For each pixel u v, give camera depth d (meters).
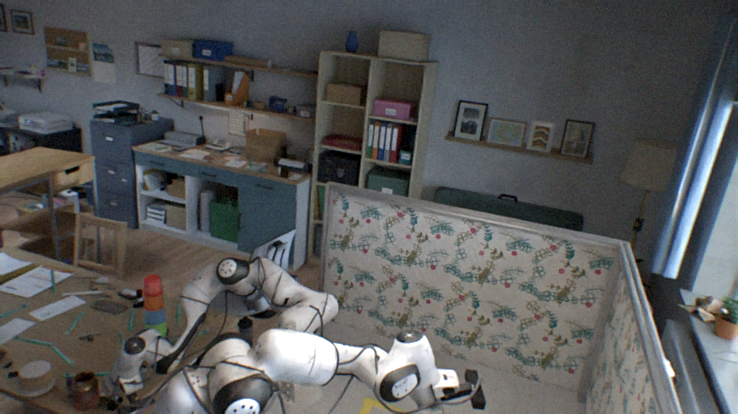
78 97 5.875
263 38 4.850
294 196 4.480
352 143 4.584
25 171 3.675
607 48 3.866
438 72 4.357
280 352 1.094
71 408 1.981
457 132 4.376
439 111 4.445
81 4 5.498
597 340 2.019
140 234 5.175
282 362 1.095
